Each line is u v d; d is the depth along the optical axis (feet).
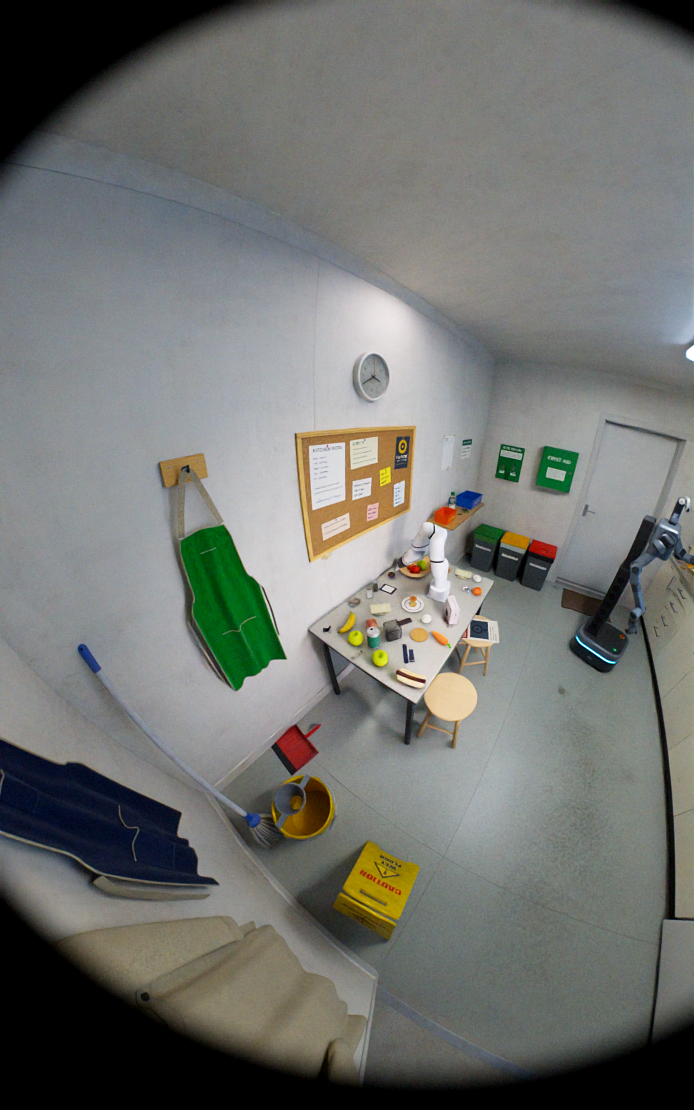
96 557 1.432
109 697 1.538
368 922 1.389
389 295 3.489
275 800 2.581
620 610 8.642
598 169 0.862
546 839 2.757
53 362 0.800
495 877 2.288
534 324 4.456
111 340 1.097
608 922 1.392
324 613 4.630
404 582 5.797
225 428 2.283
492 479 10.221
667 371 4.750
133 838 0.724
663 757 3.711
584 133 0.630
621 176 0.849
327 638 4.128
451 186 1.333
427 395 5.479
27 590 0.916
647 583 8.123
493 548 10.027
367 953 1.276
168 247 1.094
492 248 2.212
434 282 3.276
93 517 1.367
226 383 2.116
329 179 1.217
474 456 9.326
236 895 1.144
